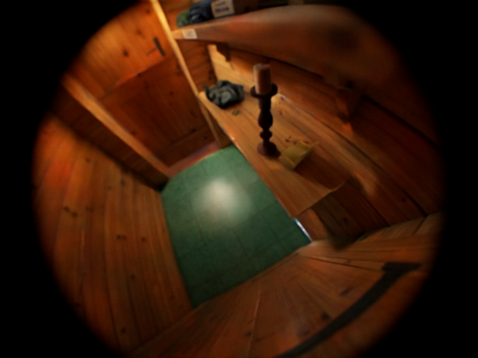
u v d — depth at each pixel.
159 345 0.361
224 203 1.368
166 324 0.671
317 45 0.075
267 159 0.475
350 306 0.151
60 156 0.564
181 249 1.228
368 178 0.334
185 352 0.254
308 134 0.482
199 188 1.512
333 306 0.178
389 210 0.306
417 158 0.193
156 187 1.601
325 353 0.104
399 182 0.251
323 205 0.645
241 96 0.668
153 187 1.528
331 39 0.065
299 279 0.398
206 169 1.619
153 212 1.283
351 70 0.068
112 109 0.925
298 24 0.075
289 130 0.521
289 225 1.150
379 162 0.281
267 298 0.397
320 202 0.656
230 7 0.168
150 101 1.069
